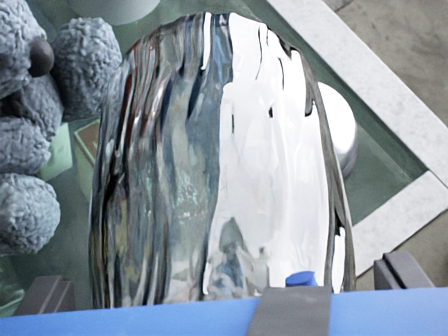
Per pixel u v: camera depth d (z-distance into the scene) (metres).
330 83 0.819
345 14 1.951
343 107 0.738
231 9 1.940
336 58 0.807
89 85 0.734
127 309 0.151
